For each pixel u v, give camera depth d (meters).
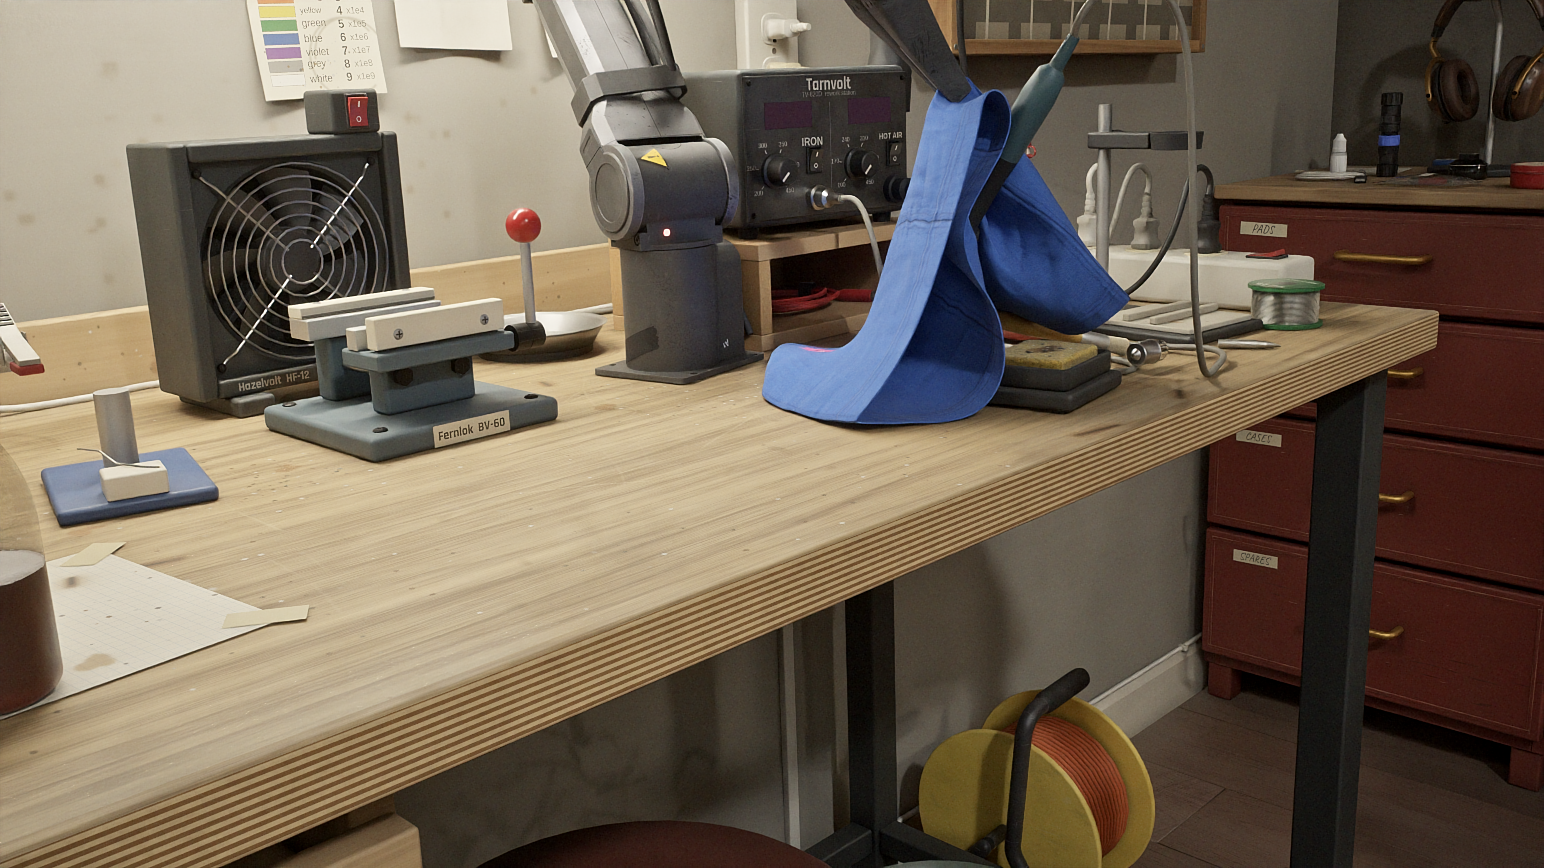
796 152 1.023
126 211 0.959
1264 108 2.152
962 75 0.816
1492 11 2.128
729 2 1.330
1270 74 2.150
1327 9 2.261
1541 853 1.761
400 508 0.656
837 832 1.550
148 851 0.391
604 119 0.907
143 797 0.391
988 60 1.633
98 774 0.406
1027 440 0.736
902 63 1.134
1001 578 1.809
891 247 0.837
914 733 1.718
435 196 1.131
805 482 0.674
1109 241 1.137
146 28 0.952
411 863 0.475
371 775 0.440
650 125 0.920
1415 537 1.929
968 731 1.586
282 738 0.424
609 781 1.361
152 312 0.866
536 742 1.288
